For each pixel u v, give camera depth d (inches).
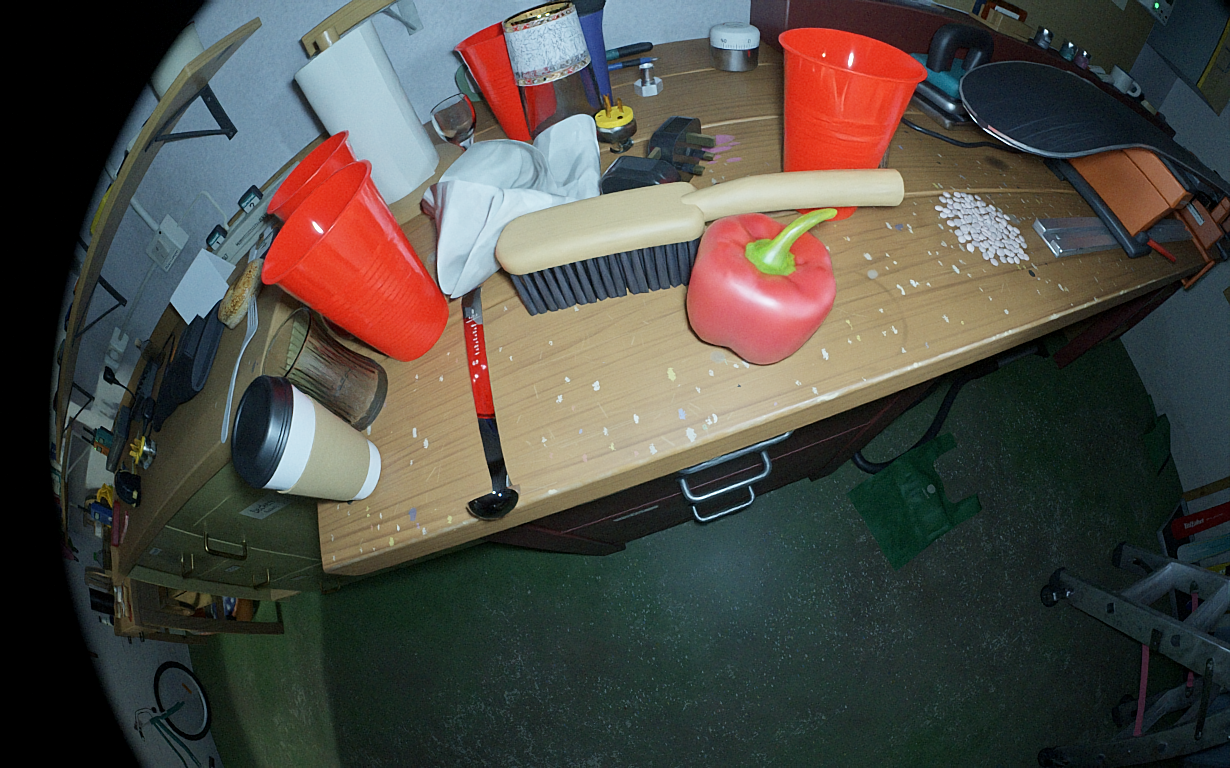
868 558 40.21
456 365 9.74
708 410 9.26
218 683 26.22
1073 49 14.66
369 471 8.15
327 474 6.55
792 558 40.38
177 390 6.92
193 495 8.36
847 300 10.27
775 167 12.14
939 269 10.75
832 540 40.91
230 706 25.20
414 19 9.05
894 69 7.41
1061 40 15.46
